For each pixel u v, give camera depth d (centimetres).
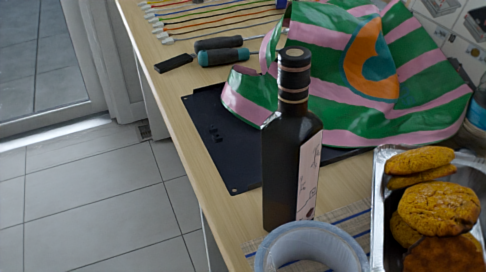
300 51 33.1
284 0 91.4
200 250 144.3
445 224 36.0
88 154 187.8
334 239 38.9
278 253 40.3
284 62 32.4
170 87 71.3
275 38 66.1
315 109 61.3
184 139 59.8
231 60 75.7
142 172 176.9
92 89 201.8
